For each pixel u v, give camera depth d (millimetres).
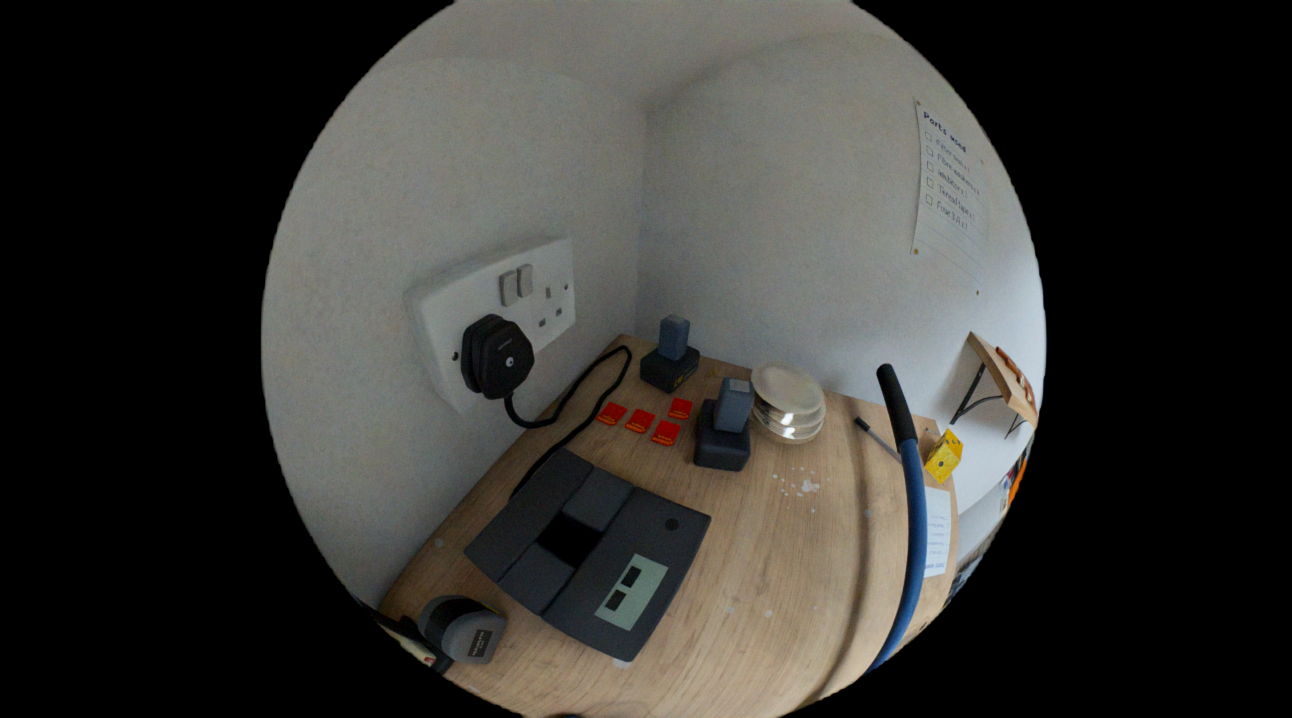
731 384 243
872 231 290
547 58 129
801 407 284
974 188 125
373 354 108
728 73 253
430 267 140
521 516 147
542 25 81
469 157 134
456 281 133
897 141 195
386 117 52
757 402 305
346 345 86
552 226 248
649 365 349
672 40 163
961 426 308
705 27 145
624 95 255
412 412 144
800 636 97
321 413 62
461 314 142
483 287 153
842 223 308
